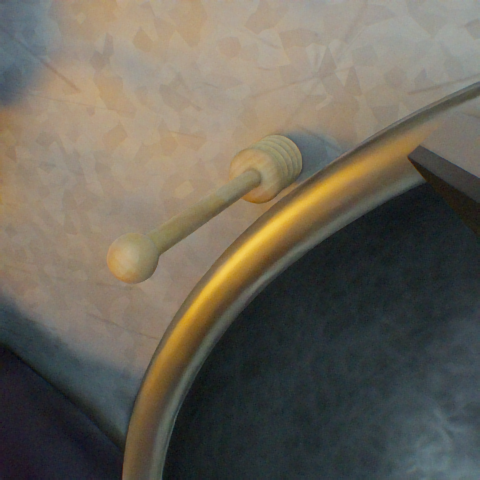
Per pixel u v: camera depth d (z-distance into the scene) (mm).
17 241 309
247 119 235
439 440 232
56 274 306
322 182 94
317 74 218
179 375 120
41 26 258
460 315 216
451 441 232
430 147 59
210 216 177
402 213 179
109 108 258
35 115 276
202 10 226
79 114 266
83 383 327
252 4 218
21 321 330
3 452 256
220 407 177
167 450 135
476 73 196
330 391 215
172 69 240
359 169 91
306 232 98
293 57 219
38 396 289
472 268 205
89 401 330
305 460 214
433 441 233
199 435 171
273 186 212
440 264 203
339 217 95
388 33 203
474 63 195
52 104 270
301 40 216
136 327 297
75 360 323
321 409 215
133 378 310
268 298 168
